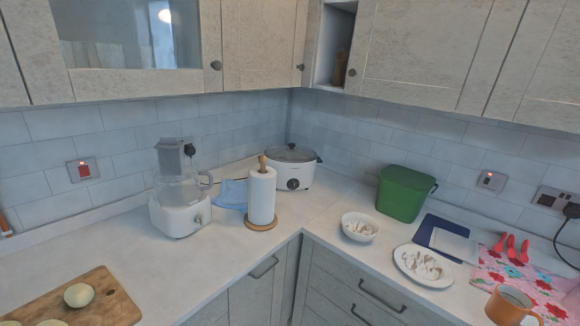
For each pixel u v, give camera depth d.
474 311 0.736
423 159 1.221
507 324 0.679
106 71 0.597
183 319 0.673
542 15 0.636
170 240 0.920
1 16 0.461
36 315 0.616
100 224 0.972
